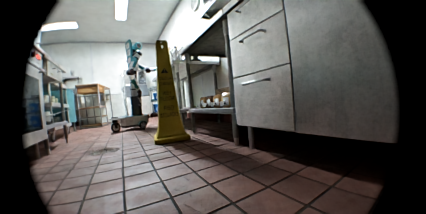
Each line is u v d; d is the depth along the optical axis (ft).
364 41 1.398
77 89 11.019
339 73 1.676
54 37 12.829
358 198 1.346
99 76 16.249
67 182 2.305
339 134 1.747
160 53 4.757
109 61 16.667
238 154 3.143
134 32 15.331
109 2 10.094
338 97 1.719
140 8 11.506
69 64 14.824
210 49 5.929
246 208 1.519
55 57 14.126
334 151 2.689
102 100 14.601
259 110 2.828
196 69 8.881
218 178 2.214
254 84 2.861
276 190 1.770
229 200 1.696
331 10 1.624
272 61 2.469
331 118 1.813
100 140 5.983
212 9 5.709
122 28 14.138
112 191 2.028
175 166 2.796
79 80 15.344
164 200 1.792
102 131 8.849
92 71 15.900
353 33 1.478
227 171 2.410
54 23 10.518
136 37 16.543
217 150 3.500
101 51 16.244
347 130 1.666
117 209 1.625
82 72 15.452
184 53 5.739
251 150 3.284
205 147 3.822
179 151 3.690
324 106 1.873
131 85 8.567
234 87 3.363
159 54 4.747
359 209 1.193
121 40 16.702
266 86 2.633
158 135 4.624
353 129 1.610
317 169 2.117
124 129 8.902
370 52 1.368
